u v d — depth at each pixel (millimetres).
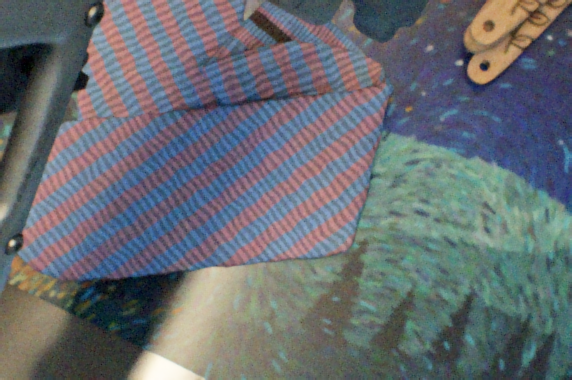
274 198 582
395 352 590
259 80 586
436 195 597
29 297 593
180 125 588
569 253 595
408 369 589
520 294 593
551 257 595
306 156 576
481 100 601
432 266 594
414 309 592
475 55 587
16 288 593
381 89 575
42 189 589
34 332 592
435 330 591
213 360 588
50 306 593
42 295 590
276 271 592
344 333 590
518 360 590
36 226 588
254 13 599
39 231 588
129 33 597
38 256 587
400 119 600
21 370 590
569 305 593
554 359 590
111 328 589
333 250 582
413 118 600
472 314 592
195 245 585
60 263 587
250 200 587
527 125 600
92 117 594
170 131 588
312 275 592
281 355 589
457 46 604
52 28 239
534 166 599
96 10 247
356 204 581
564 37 605
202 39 597
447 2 606
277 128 579
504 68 588
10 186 264
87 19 247
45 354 591
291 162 578
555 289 593
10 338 591
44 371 590
